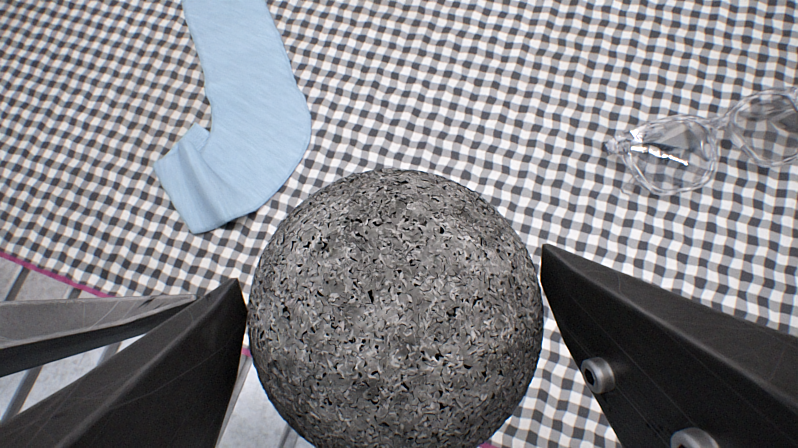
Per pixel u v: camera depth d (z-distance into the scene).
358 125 0.342
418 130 0.336
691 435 0.057
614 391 0.076
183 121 0.358
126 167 0.352
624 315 0.069
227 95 0.349
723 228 0.295
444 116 0.337
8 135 0.371
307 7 0.376
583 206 0.308
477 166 0.324
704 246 0.293
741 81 0.322
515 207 0.313
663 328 0.061
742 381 0.050
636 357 0.068
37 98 0.378
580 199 0.310
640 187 0.308
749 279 0.285
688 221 0.299
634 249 0.297
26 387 0.318
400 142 0.335
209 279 0.320
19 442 0.052
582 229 0.304
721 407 0.054
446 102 0.340
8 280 0.336
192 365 0.076
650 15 0.343
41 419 0.055
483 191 0.318
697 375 0.057
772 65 0.323
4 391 0.313
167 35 0.383
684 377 0.059
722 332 0.058
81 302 0.093
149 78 0.372
